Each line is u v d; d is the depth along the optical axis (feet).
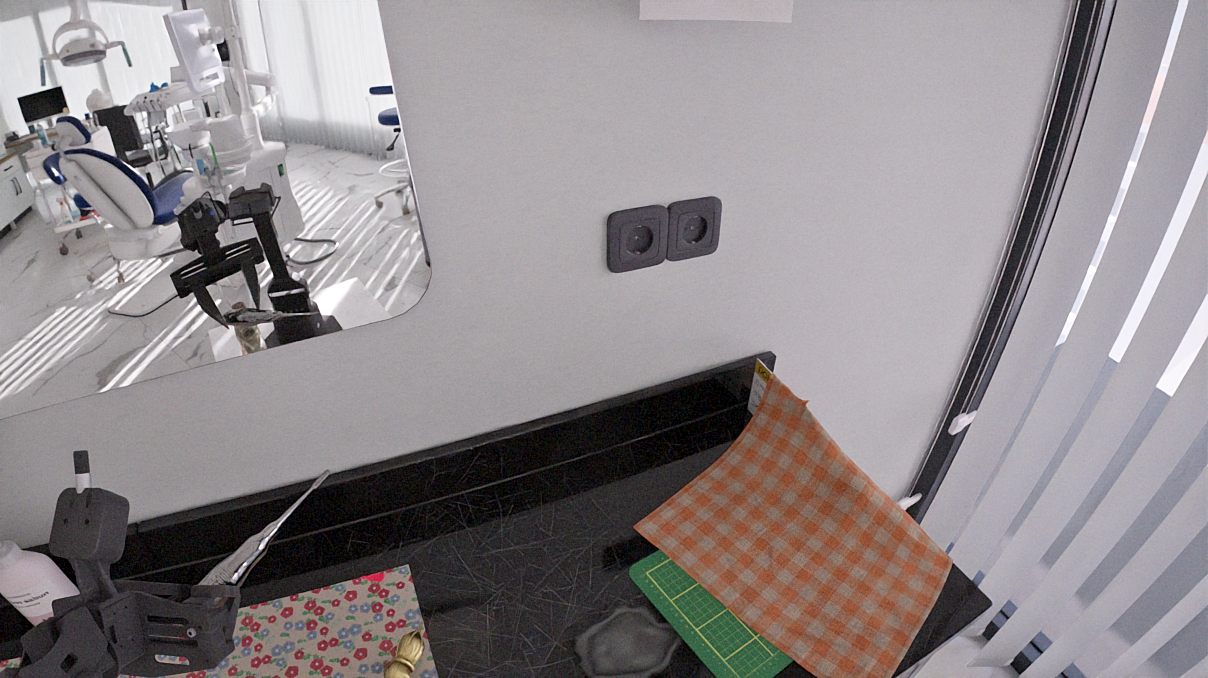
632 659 2.022
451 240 2.152
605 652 2.049
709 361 3.060
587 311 2.575
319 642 2.039
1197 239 2.355
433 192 2.029
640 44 2.034
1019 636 3.985
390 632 2.099
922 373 4.166
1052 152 3.321
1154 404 7.320
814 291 3.125
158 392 1.944
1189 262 2.431
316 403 2.262
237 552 1.494
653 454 2.938
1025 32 2.791
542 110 2.030
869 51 2.441
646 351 2.839
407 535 2.512
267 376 2.112
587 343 2.667
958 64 2.705
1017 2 2.647
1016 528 5.729
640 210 2.379
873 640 2.004
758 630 2.086
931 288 3.628
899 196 3.027
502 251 2.261
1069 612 4.698
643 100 2.160
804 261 2.970
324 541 2.462
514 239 2.256
